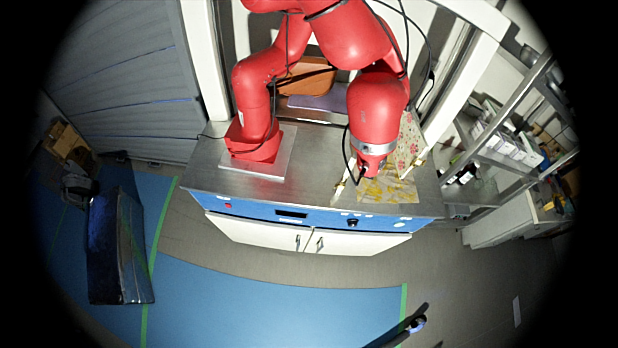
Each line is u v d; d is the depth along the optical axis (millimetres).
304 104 706
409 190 555
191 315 895
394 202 532
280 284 1087
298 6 241
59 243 812
